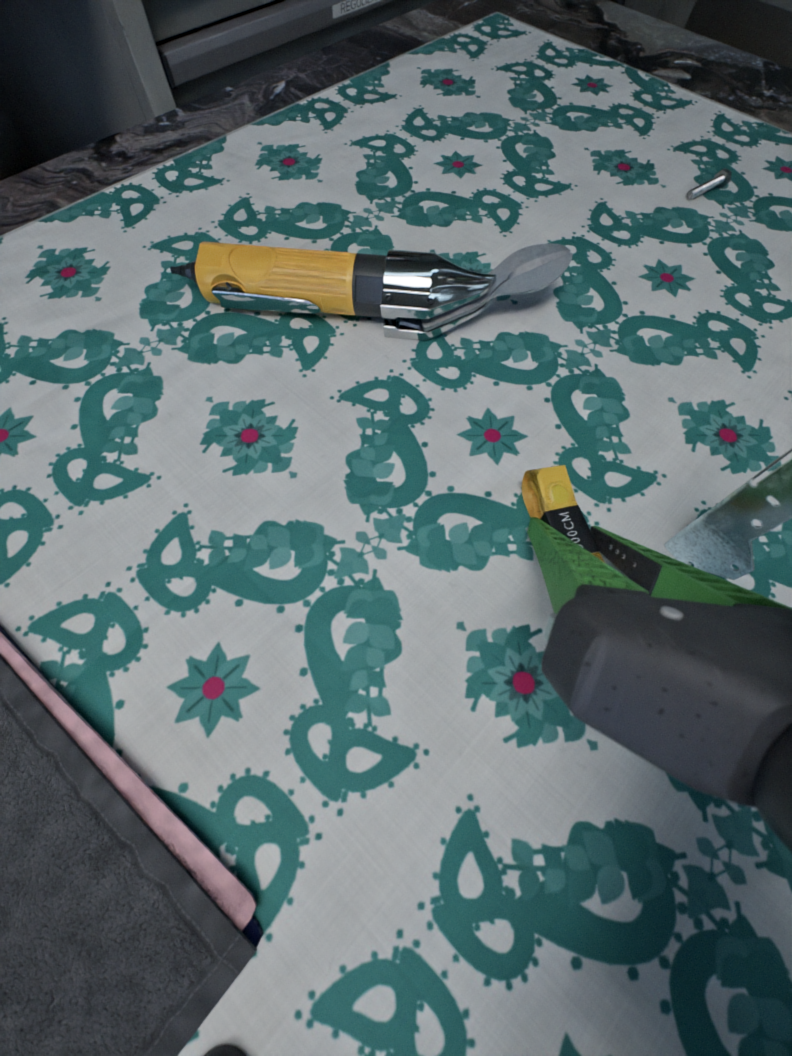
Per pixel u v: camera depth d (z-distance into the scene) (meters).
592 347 0.349
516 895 0.207
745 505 0.221
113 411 0.314
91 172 0.430
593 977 0.195
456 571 0.271
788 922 0.205
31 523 0.278
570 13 0.600
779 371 0.344
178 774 0.224
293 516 0.284
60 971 0.180
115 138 0.454
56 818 0.202
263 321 0.353
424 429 0.314
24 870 0.194
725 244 0.405
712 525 0.243
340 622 0.257
